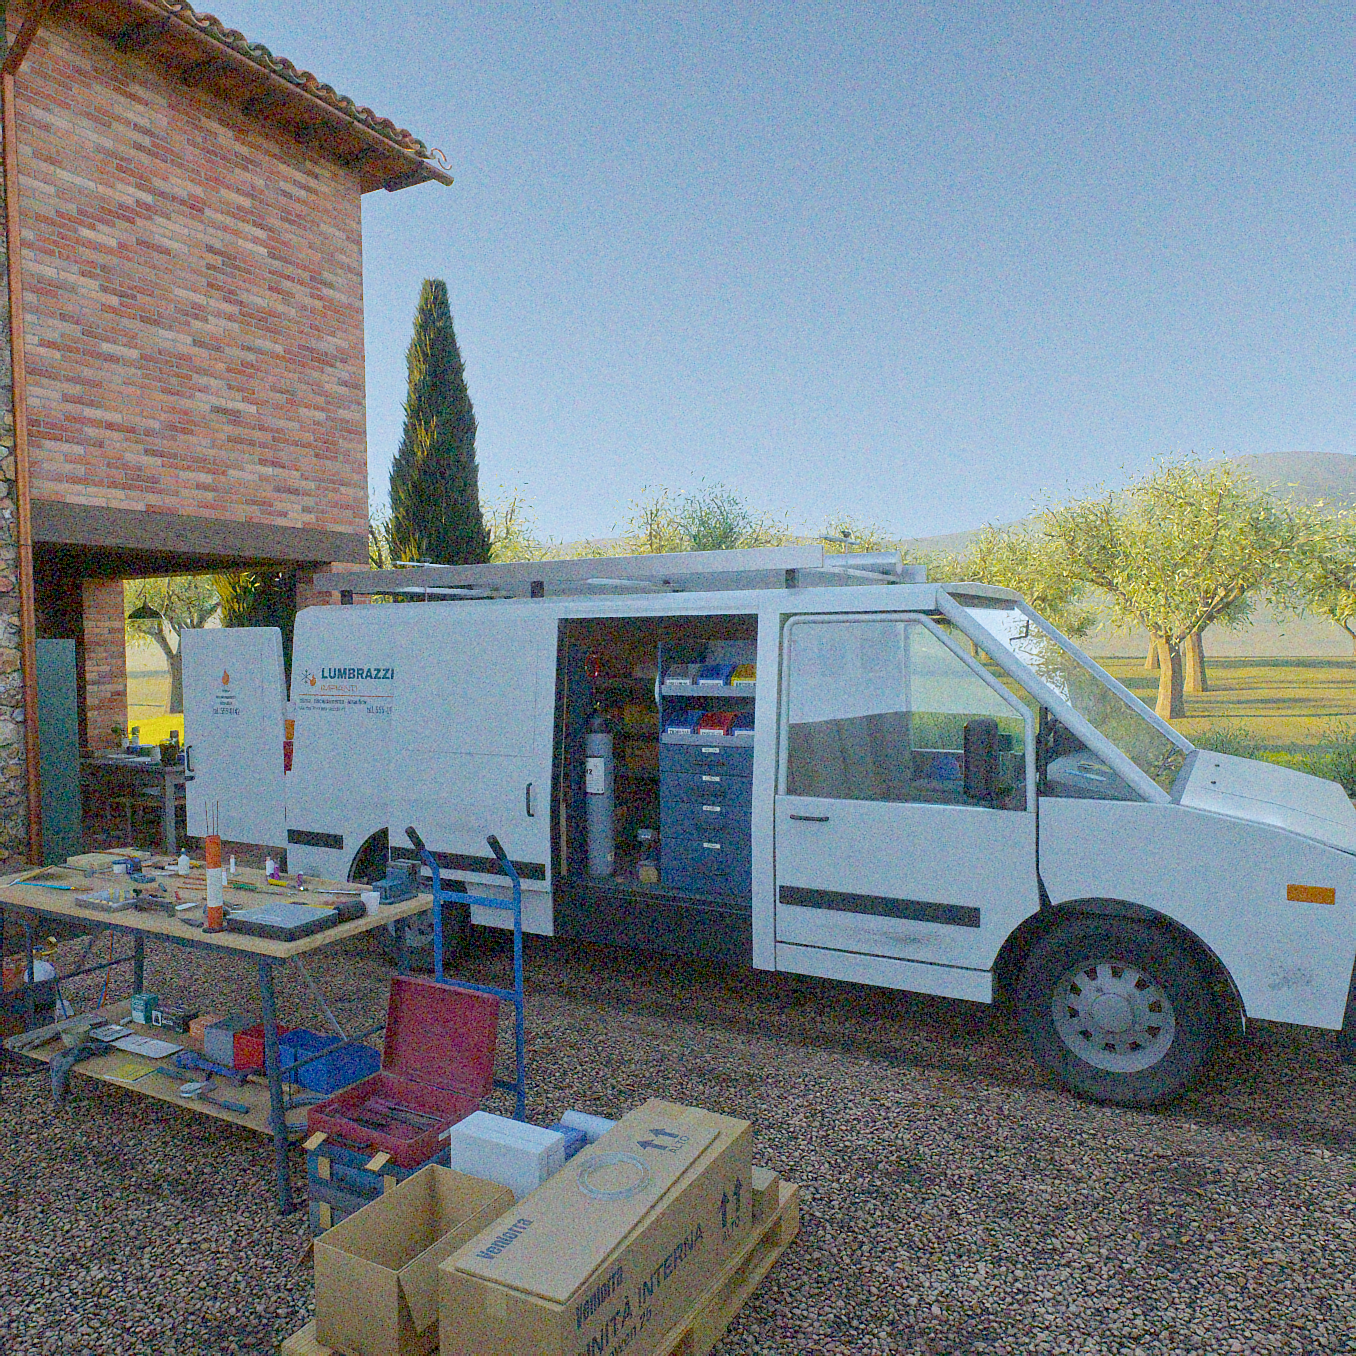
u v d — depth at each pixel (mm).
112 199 7168
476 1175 2768
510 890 5120
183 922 3380
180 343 7633
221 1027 3863
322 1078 3504
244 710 6133
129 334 7282
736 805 4723
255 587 16846
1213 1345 2551
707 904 4653
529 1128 2795
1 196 6551
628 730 6523
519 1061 3350
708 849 4802
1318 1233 3021
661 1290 2387
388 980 5378
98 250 7084
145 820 9900
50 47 6788
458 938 5356
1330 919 3447
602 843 5144
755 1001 4999
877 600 4261
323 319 8808
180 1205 3250
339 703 5710
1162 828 3684
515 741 4972
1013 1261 2907
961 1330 2624
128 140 7263
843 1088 4030
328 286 8852
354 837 5628
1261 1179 3330
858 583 6054
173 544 7590
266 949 3109
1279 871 3513
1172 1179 3324
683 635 6648
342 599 5917
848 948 4274
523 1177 2691
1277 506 22212
